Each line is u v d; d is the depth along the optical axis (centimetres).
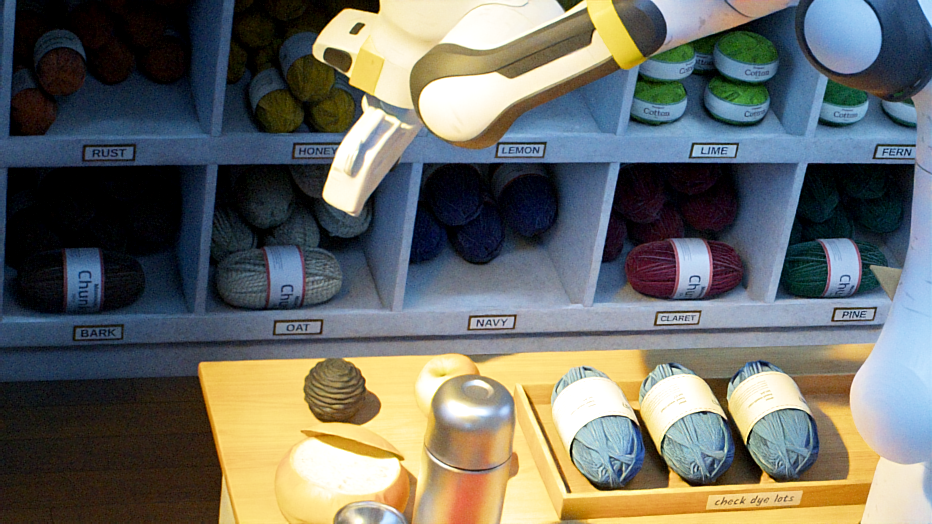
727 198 405.9
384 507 219.8
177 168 375.3
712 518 240.5
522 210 391.8
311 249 373.8
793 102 386.7
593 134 369.3
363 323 374.1
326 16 365.0
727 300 404.4
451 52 207.4
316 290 371.7
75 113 348.4
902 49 190.3
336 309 372.1
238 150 347.8
